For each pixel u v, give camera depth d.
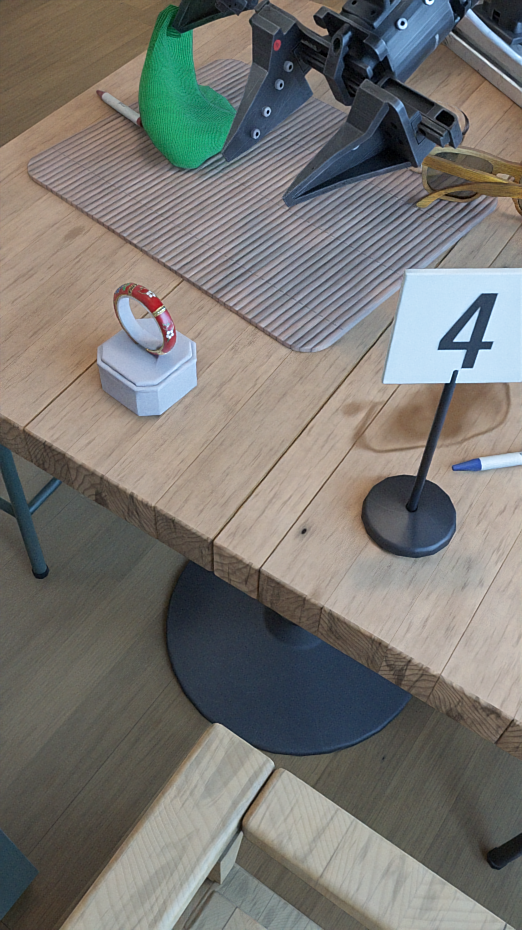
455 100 0.801
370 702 1.196
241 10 0.592
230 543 0.504
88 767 1.148
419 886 0.387
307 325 0.609
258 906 0.795
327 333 0.605
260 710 1.184
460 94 0.807
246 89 0.532
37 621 1.275
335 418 0.564
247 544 0.504
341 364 0.593
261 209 0.687
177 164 0.707
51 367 0.585
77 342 0.599
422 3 0.489
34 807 1.116
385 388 0.581
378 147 0.518
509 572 0.498
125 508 0.543
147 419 0.559
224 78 0.805
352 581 0.491
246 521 0.514
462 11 0.511
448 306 0.374
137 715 1.193
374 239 0.668
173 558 1.345
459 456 0.548
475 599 0.486
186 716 1.194
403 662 0.469
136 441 0.548
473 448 0.552
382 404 0.572
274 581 0.492
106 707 1.199
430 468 0.541
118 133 0.746
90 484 0.549
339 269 0.646
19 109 2.091
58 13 2.384
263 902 0.797
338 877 0.389
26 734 1.173
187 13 0.680
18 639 1.257
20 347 0.595
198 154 0.703
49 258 0.652
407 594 0.487
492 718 0.455
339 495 0.527
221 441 0.550
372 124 0.478
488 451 0.551
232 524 0.512
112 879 0.386
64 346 0.597
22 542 1.356
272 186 0.706
